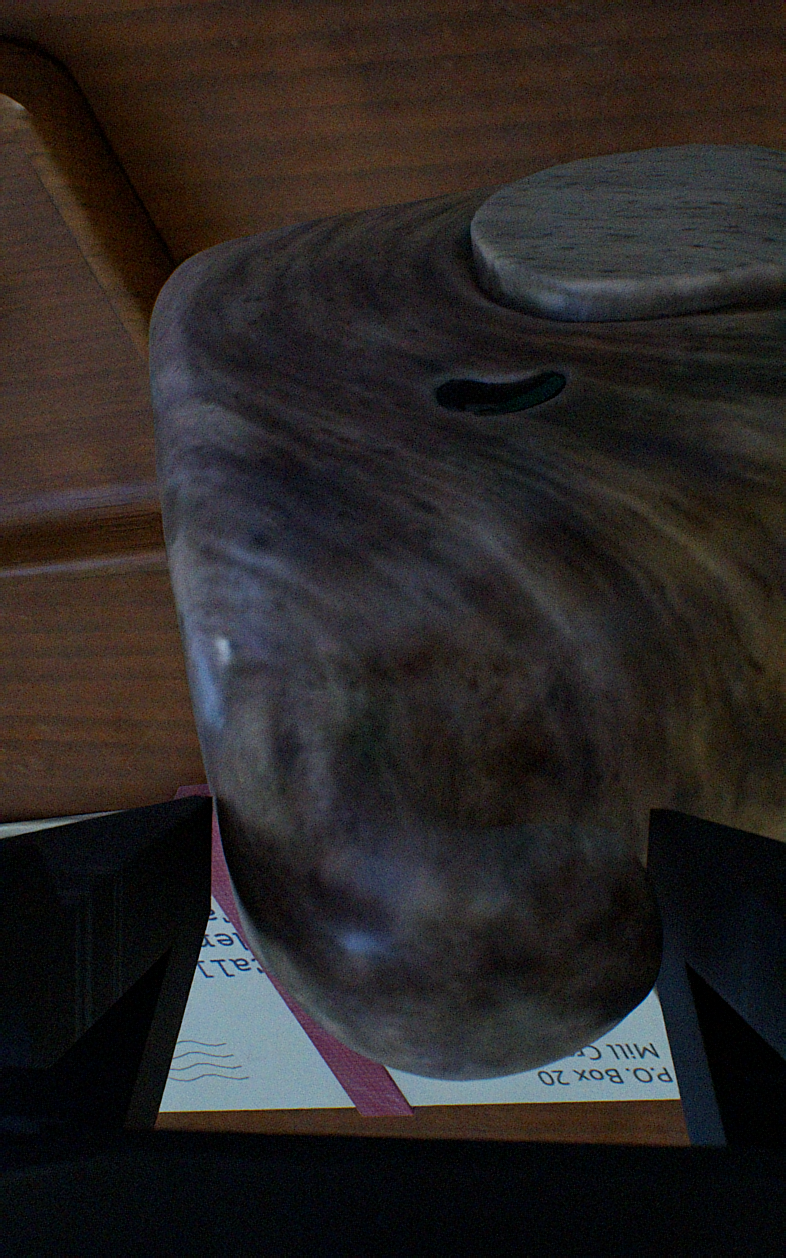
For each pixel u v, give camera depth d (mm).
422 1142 134
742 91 483
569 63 489
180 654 621
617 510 247
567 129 498
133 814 236
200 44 508
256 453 252
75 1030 198
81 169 516
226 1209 133
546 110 497
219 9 502
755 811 257
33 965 184
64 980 193
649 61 484
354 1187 132
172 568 253
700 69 482
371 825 223
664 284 265
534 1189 132
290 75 507
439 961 217
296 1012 681
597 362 258
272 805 231
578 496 247
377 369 262
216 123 519
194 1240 133
